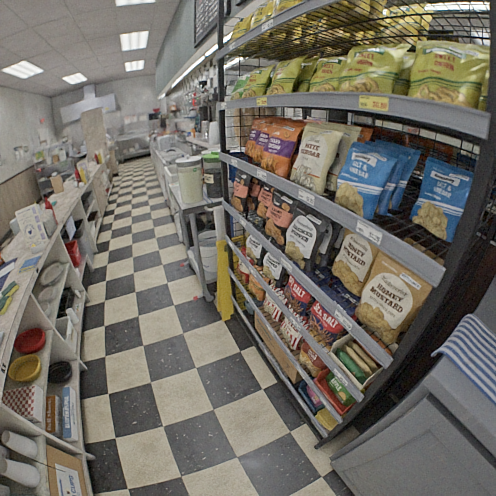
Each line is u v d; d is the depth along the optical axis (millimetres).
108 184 4157
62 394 864
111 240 2656
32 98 3627
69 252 1727
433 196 413
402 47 282
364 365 597
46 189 4438
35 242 1113
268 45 653
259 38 576
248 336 1493
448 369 293
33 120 3912
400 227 928
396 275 463
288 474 808
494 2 77
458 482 215
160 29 2775
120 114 6699
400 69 296
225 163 1090
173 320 1657
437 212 404
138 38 2945
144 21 2289
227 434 994
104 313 1658
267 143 741
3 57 1296
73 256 1767
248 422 1057
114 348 1393
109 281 1998
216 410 1110
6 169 2850
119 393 1119
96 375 1190
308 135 608
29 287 805
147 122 7362
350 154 502
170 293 1901
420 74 266
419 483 312
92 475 652
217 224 1388
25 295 751
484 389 238
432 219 420
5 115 2517
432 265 311
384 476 436
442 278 309
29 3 697
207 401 1154
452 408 251
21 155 3461
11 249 1074
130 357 1351
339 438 951
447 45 211
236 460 873
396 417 415
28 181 3886
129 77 6099
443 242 749
